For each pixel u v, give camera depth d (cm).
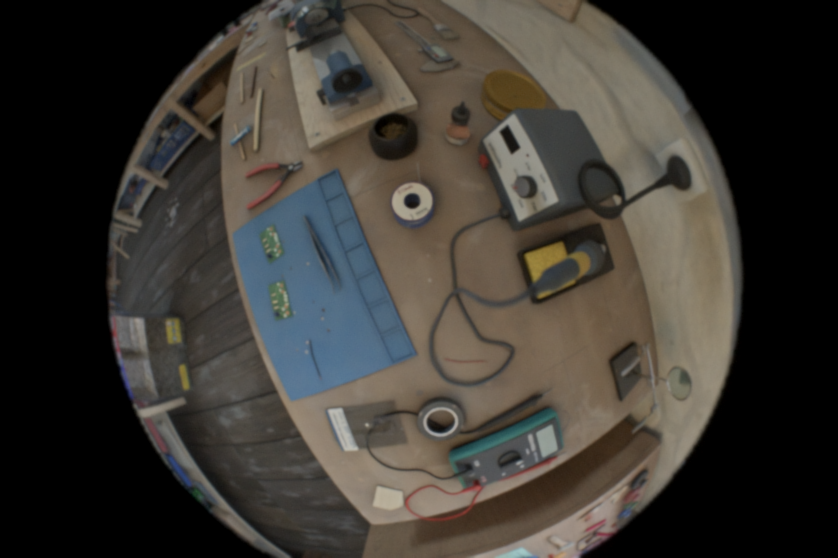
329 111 35.8
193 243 117.8
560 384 34.6
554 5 16.5
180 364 102.4
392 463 33.9
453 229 36.2
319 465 109.4
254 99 38.5
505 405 34.5
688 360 25.1
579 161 27.5
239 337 114.2
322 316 35.3
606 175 27.9
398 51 38.8
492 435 33.3
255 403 111.6
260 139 37.6
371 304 35.1
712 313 18.2
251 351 113.7
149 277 116.7
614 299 35.4
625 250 36.0
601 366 34.7
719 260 15.3
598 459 40.6
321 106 35.9
